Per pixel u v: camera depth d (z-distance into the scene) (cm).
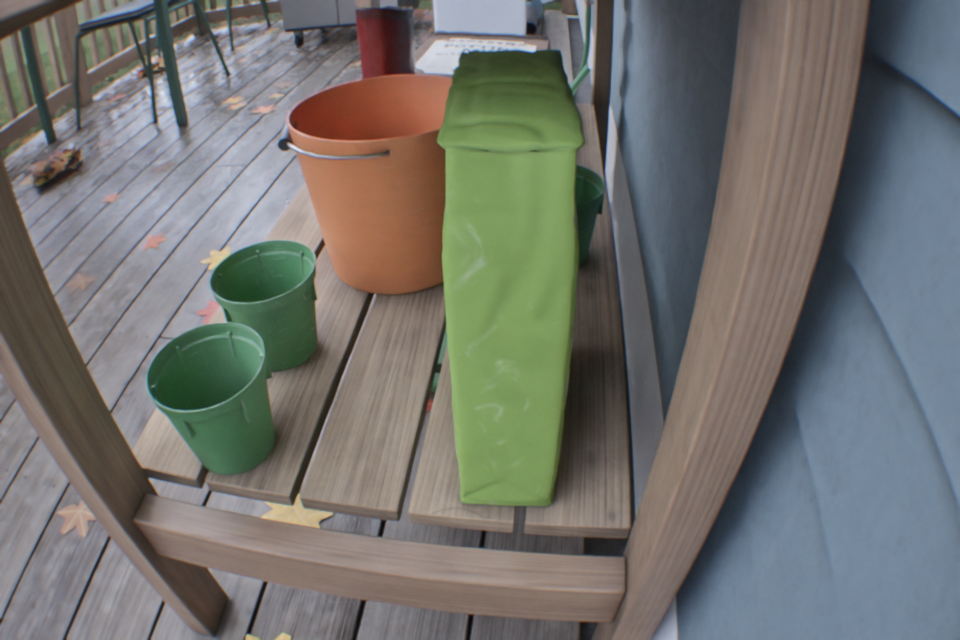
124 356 116.2
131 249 149.5
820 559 27.1
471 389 45.0
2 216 36.7
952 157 17.3
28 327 40.8
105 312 128.3
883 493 21.5
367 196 68.8
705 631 44.6
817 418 29.4
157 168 189.9
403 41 88.2
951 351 17.2
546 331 41.1
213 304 128.2
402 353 71.1
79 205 175.0
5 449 95.4
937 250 18.6
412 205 70.3
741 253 26.7
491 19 249.4
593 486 55.8
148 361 114.8
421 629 73.2
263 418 56.8
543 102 38.0
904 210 21.2
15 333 39.3
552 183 35.0
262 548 53.5
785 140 22.2
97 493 50.1
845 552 23.5
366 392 66.5
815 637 25.0
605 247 86.5
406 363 69.8
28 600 71.4
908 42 18.5
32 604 71.0
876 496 22.0
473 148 34.4
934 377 18.1
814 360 30.9
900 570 18.6
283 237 92.1
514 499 53.6
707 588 46.9
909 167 20.7
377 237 72.9
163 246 149.2
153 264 142.8
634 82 108.1
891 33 19.8
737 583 39.1
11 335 38.8
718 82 53.2
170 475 58.1
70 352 46.5
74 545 80.7
